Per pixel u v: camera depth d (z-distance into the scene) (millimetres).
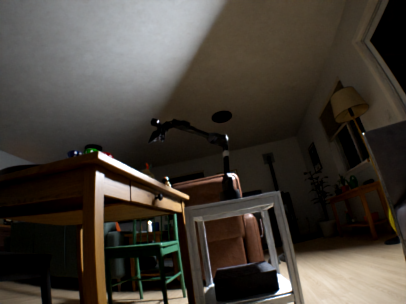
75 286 1968
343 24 2149
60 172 624
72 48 2050
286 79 3163
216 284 916
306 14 2100
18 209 854
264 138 5216
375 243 1739
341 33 2253
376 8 1582
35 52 1957
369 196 2401
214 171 5548
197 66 2669
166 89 2991
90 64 2312
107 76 2548
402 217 548
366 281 954
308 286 1185
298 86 3373
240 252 1763
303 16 2123
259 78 3063
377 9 1583
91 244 499
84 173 591
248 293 884
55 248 1988
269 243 1286
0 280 395
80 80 2508
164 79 2794
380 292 760
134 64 2457
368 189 2093
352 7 1877
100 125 3553
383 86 1764
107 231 1986
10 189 648
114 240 1898
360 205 2666
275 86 3296
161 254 1219
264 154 5432
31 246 2049
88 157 573
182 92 3112
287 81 3213
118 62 2379
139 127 3835
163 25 2040
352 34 2045
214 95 3299
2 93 2342
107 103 3042
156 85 2877
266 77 3061
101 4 1693
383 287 797
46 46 1934
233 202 1003
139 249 1253
